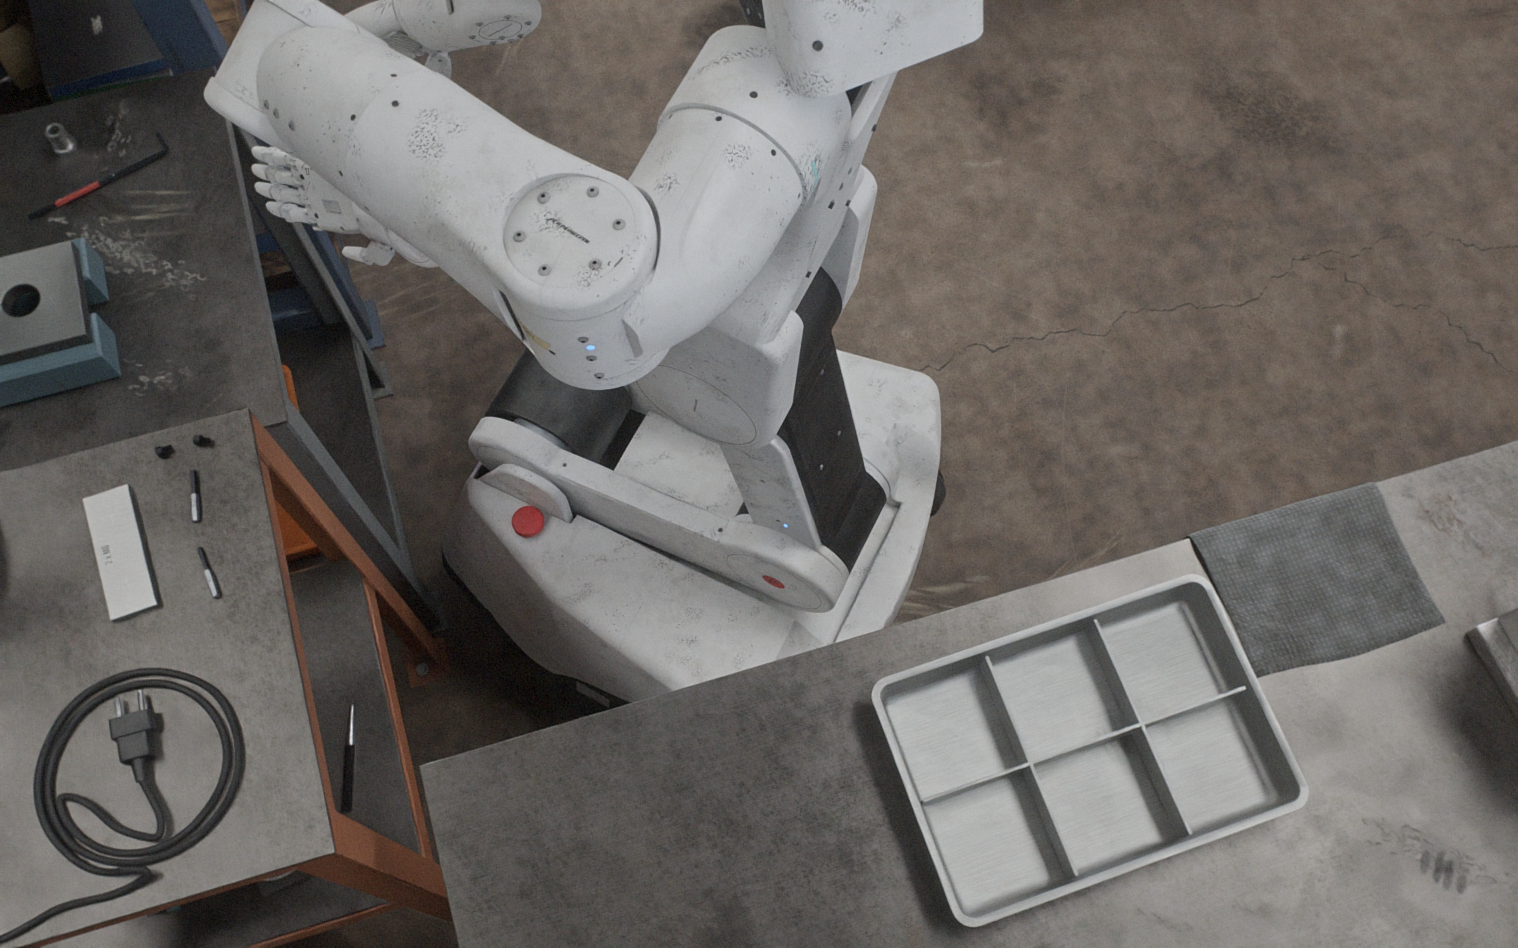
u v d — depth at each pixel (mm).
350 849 1178
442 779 1147
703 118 788
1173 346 2252
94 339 1342
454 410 2196
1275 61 2455
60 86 1684
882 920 1112
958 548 2125
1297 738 1169
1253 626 1202
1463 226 2340
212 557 1213
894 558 1776
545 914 1110
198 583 1204
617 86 2419
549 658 1854
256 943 1487
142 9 1481
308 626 1604
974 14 798
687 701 1173
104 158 1474
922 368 2233
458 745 2008
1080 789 1150
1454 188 2366
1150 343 2254
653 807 1141
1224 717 1173
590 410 1708
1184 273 2301
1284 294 2289
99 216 1449
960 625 1200
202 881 1116
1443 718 1176
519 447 1666
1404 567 1223
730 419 1256
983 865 1127
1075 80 2435
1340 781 1156
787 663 1186
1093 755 1160
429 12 1206
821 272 1253
